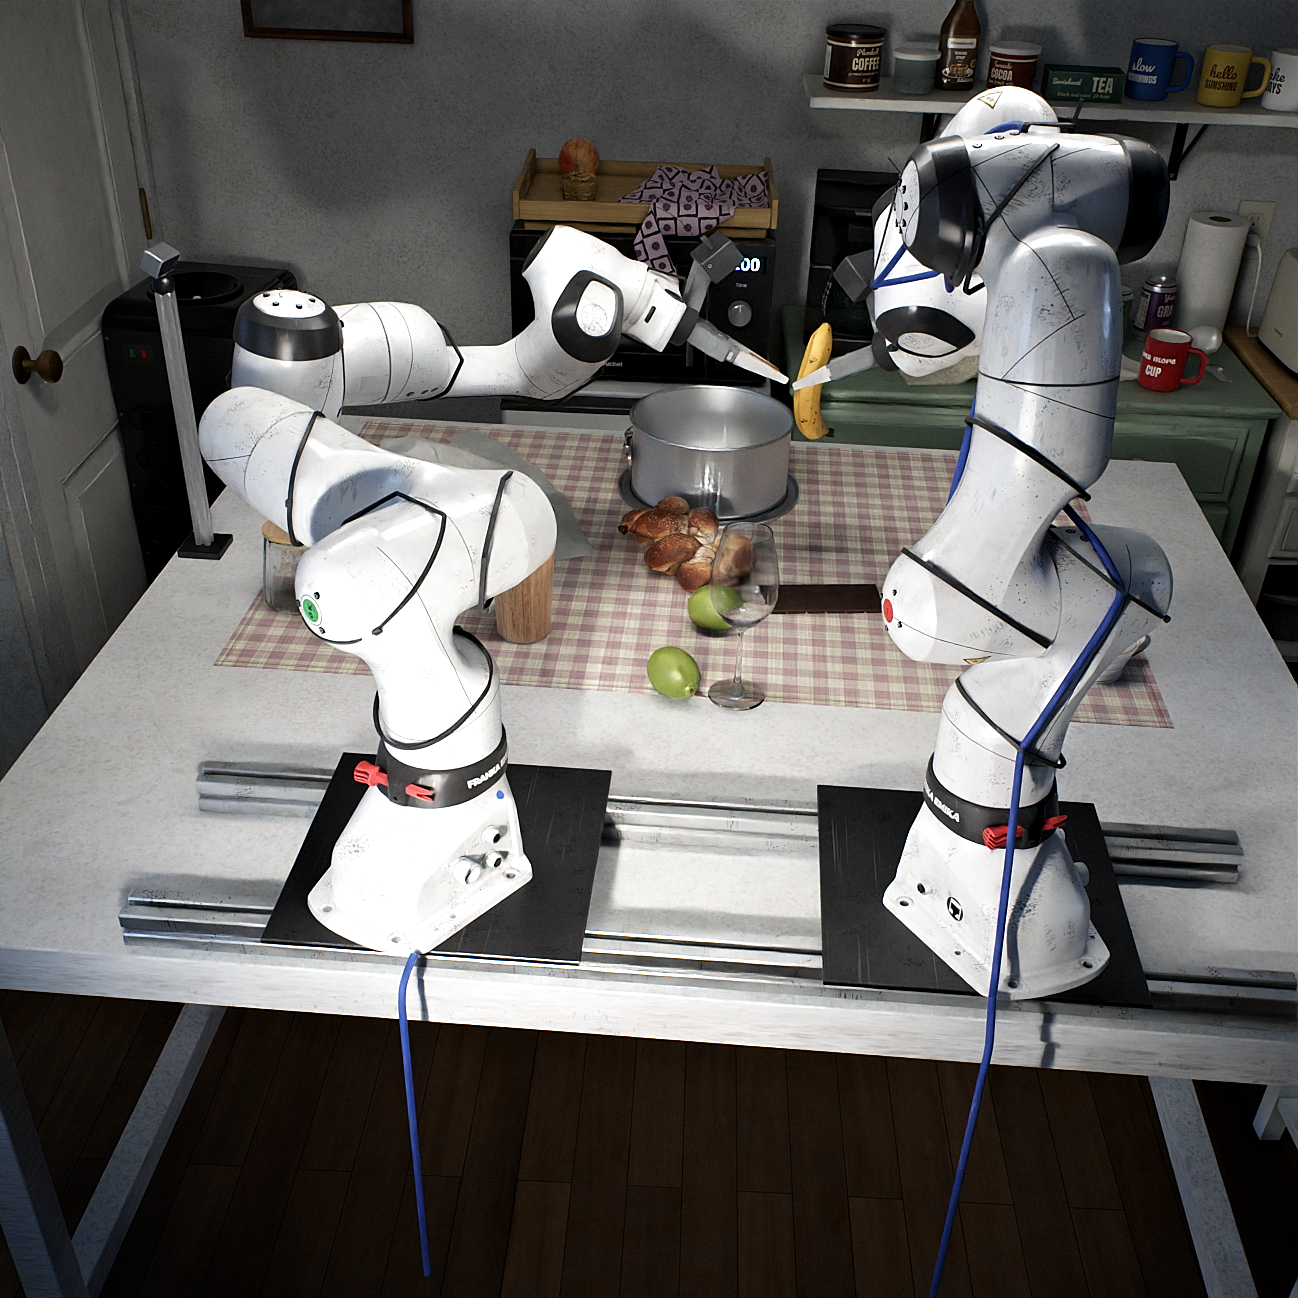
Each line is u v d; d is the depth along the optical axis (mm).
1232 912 1453
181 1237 2062
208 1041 2128
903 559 1192
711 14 2672
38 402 2452
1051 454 1121
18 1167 1557
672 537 1964
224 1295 1988
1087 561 1174
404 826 1311
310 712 1699
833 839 1458
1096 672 1226
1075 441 1118
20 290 2372
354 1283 2009
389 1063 2345
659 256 2469
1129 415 2587
